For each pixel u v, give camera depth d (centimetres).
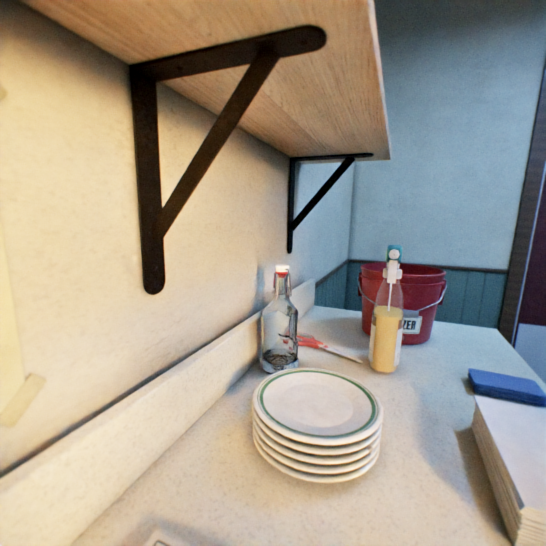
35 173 27.5
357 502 34.2
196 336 52.8
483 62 164.1
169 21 26.9
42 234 28.5
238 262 64.4
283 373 49.0
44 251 28.8
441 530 31.2
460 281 186.0
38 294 28.6
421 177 184.7
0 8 24.1
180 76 36.6
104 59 32.5
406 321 75.7
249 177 65.4
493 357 71.4
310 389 46.0
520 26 156.0
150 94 37.7
